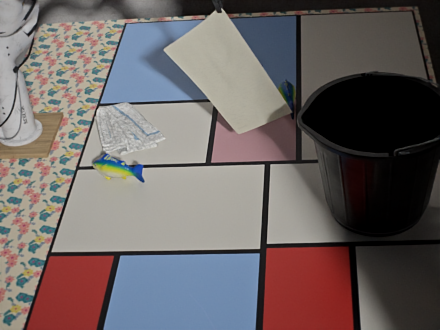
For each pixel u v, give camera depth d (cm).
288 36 276.1
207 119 242.4
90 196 219.5
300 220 204.7
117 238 205.6
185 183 220.2
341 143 208.6
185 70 220.3
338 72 256.0
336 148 181.2
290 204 209.7
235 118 223.6
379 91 204.2
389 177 183.3
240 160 225.8
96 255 201.5
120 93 257.8
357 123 208.0
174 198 215.7
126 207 214.6
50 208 217.4
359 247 195.4
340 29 276.8
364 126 208.7
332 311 180.7
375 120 207.9
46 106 256.4
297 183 216.0
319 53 265.8
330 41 271.2
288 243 198.7
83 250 203.3
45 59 279.6
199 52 215.3
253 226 204.6
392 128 207.7
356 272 189.2
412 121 203.6
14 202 220.7
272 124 237.5
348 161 183.4
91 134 241.8
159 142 235.6
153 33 286.1
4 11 214.1
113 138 235.0
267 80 210.3
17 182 227.5
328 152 186.6
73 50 282.6
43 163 233.3
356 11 286.2
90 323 184.3
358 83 203.3
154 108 249.5
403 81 200.9
